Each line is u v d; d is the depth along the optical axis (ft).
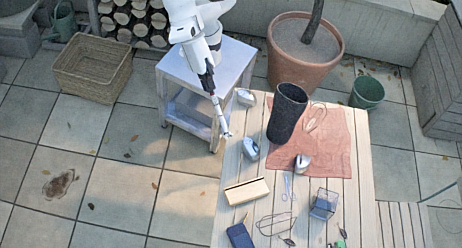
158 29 7.963
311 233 4.169
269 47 7.383
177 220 6.430
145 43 8.101
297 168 4.476
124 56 7.860
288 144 4.806
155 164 6.987
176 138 7.366
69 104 7.451
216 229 4.054
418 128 8.387
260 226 4.143
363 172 4.723
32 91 7.501
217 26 5.513
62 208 6.197
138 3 7.123
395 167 7.676
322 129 5.009
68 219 6.110
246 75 6.999
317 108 5.203
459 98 7.023
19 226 5.844
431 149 8.093
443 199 7.369
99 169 6.746
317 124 5.051
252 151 4.476
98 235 6.043
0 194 6.100
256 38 9.282
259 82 8.472
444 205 7.288
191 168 7.047
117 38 8.016
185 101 6.876
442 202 7.324
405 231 5.217
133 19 8.103
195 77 5.969
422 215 5.402
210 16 5.157
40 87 7.589
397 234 5.176
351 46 9.247
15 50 7.765
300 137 4.888
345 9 8.327
